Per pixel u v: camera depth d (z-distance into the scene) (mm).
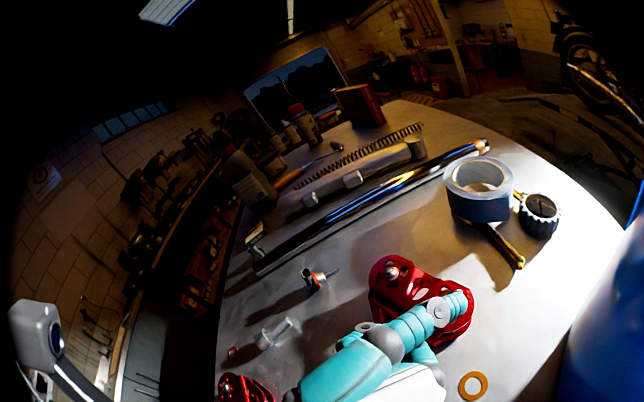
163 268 1809
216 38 2207
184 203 1833
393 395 72
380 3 1791
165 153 2045
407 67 3249
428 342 216
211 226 2454
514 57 2463
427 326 99
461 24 3121
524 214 226
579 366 87
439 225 314
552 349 148
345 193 477
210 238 2119
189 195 2005
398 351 89
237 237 620
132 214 1520
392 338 91
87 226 910
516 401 143
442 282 221
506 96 2074
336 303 320
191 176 2739
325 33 3588
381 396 72
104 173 1119
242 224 658
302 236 398
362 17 2633
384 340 90
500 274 228
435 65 2441
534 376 146
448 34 1575
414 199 370
